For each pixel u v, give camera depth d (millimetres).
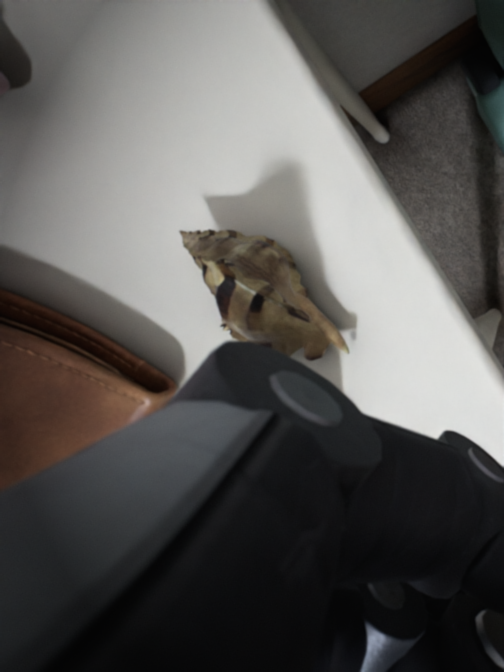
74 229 193
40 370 175
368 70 807
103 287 195
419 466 52
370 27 710
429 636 68
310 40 556
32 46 190
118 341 196
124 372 192
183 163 190
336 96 688
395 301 190
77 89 190
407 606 69
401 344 191
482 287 939
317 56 582
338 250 190
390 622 64
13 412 176
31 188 193
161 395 180
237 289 163
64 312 196
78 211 193
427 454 55
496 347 945
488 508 62
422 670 65
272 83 187
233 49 187
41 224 194
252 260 165
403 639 63
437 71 917
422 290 189
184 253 192
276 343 182
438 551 54
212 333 194
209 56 187
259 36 186
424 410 192
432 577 62
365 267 190
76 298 195
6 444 177
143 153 191
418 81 911
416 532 50
